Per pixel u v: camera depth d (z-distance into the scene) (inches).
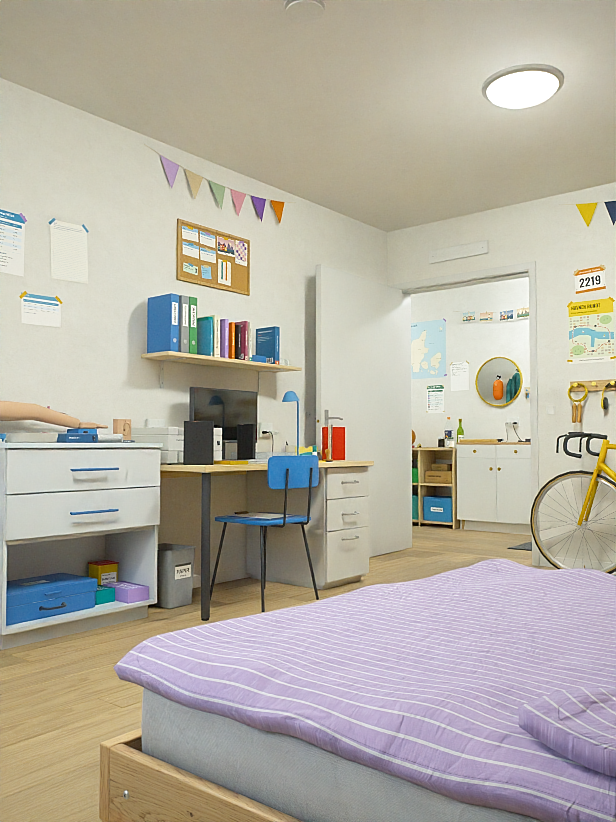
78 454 127.56
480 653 49.44
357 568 174.56
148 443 138.72
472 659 48.00
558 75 133.88
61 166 145.96
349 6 114.25
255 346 187.63
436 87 140.22
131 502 135.88
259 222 190.04
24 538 119.45
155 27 120.04
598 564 190.13
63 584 128.60
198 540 171.05
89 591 132.60
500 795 32.20
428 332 311.28
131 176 159.06
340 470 170.45
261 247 190.37
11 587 125.90
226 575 177.00
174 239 167.90
